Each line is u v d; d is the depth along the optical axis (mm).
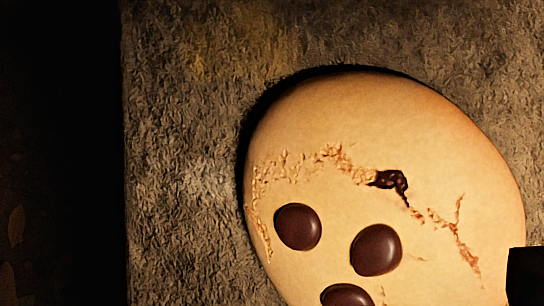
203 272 325
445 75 293
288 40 306
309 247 292
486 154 285
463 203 281
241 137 315
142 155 327
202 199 322
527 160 289
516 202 285
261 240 302
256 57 310
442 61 293
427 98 288
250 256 319
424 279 285
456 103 293
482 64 289
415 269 284
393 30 296
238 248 320
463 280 284
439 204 281
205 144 319
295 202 294
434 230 282
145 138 326
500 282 286
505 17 286
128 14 322
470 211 281
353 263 286
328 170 289
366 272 285
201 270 325
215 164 319
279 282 303
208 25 314
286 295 304
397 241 284
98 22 1198
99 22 1197
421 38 294
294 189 293
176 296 329
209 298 326
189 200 324
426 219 282
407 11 294
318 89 295
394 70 297
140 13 321
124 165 333
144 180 328
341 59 302
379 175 286
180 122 321
